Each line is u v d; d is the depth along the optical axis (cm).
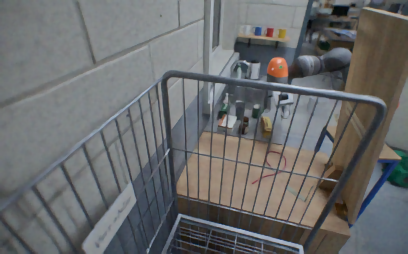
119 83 56.7
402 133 252.1
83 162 49.0
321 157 142.4
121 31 53.9
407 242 187.9
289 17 228.7
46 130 38.8
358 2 935.2
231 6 218.8
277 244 96.7
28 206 37.9
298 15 225.7
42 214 40.9
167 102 71.7
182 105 109.3
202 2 111.3
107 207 50.1
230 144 149.8
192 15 100.4
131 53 59.8
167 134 78.9
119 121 59.5
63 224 46.3
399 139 256.7
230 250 131.9
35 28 34.1
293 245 95.3
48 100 38.2
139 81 66.0
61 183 44.0
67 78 41.6
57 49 38.3
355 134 97.0
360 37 93.9
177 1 83.1
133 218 77.5
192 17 100.8
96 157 53.4
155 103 79.2
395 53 66.3
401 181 235.9
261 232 113.7
